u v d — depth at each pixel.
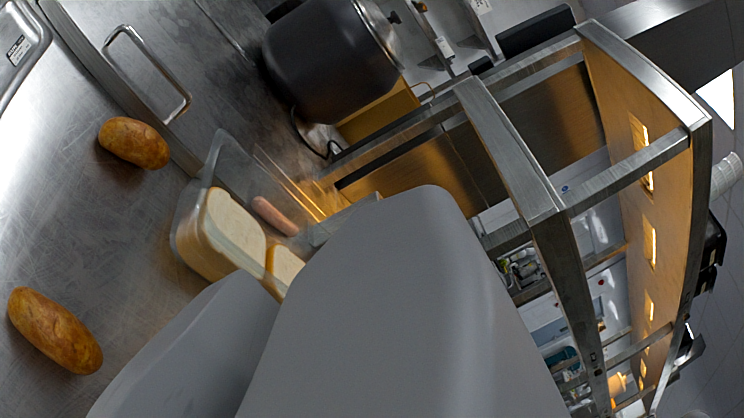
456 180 1.161
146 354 0.069
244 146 0.696
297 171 0.941
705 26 0.866
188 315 0.079
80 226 0.349
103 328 0.324
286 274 0.594
